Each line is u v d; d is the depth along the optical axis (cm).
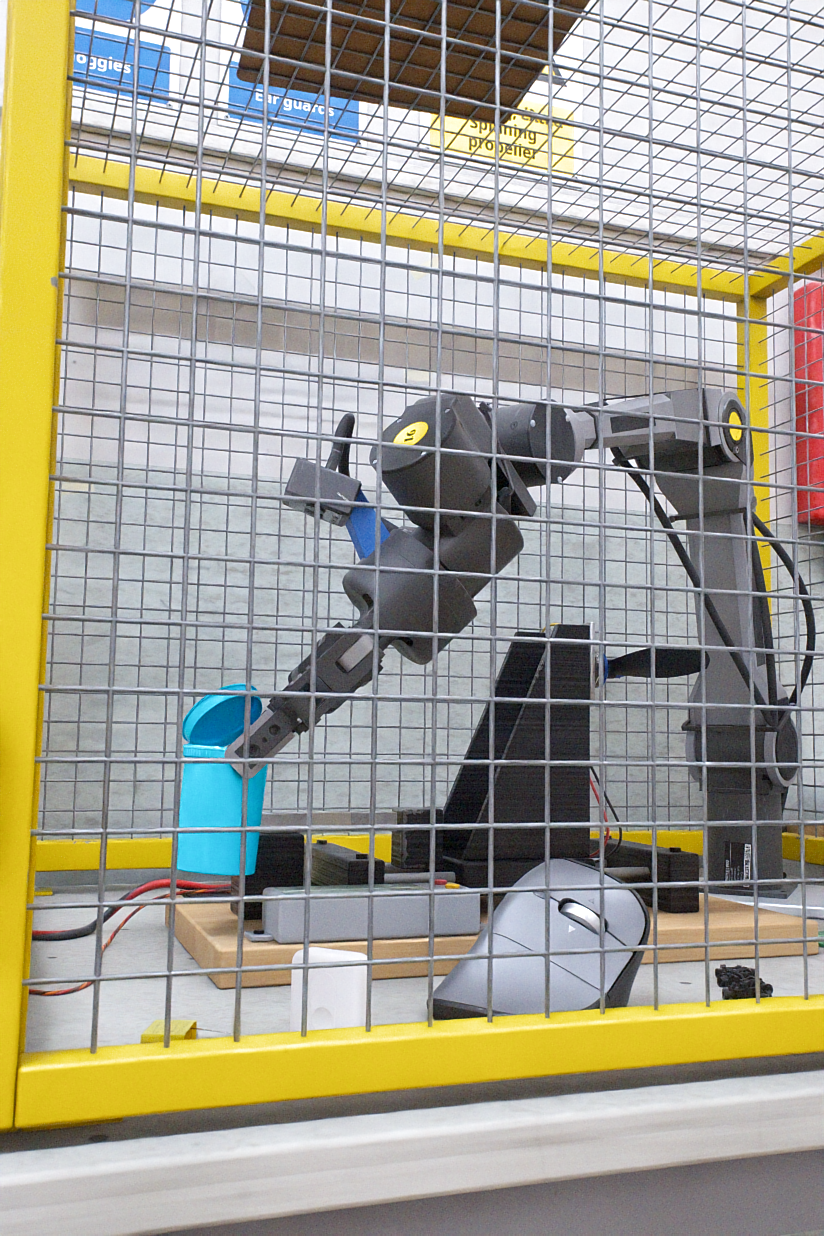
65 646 107.4
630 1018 46.2
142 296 113.1
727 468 96.0
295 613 115.3
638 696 127.8
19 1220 36.2
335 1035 42.8
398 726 110.2
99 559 109.2
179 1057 40.1
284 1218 40.9
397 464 65.3
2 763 39.0
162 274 114.0
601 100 50.9
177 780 41.8
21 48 41.5
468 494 66.7
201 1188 38.2
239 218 110.3
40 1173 36.7
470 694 120.9
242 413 115.4
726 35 140.6
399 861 77.2
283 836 73.5
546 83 130.9
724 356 127.2
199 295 43.8
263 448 115.8
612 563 128.3
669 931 72.1
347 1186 39.8
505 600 123.4
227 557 43.2
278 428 108.9
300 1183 39.3
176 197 106.5
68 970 67.1
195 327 43.7
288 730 64.5
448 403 67.1
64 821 105.9
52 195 41.4
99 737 107.7
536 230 49.2
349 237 114.1
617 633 119.3
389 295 122.1
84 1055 39.8
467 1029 43.9
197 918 72.7
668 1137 44.2
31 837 41.1
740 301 129.1
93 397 103.3
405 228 114.1
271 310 117.5
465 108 93.0
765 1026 48.2
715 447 92.9
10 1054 38.2
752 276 127.3
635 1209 45.6
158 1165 37.8
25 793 39.1
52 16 42.0
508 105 92.5
